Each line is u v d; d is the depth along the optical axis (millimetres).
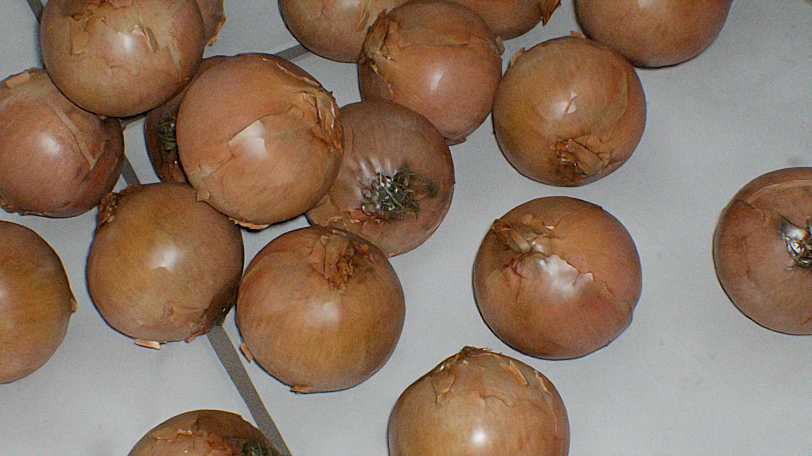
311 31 743
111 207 635
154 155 696
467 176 729
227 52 788
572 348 624
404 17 706
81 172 676
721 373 654
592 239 617
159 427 576
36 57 791
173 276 621
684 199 716
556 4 760
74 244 711
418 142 660
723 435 635
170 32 640
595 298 612
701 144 738
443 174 667
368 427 643
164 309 625
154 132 689
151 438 569
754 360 658
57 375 665
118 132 697
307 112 610
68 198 681
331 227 641
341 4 730
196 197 621
